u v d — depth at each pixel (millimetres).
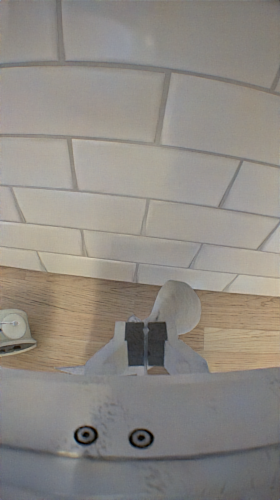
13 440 88
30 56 187
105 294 528
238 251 412
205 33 165
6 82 207
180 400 106
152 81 206
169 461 86
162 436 92
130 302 525
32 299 513
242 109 217
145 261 461
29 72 200
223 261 440
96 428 95
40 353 475
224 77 195
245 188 299
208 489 75
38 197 344
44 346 480
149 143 265
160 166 286
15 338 395
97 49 183
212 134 245
